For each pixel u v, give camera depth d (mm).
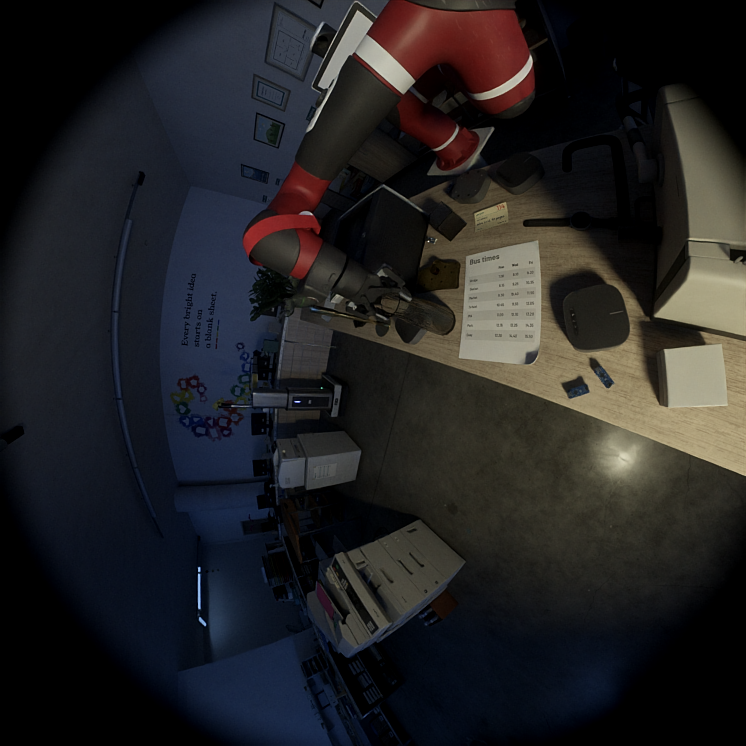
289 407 2463
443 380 1706
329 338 3385
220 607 3447
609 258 241
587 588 559
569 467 868
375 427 2420
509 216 408
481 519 1253
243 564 5398
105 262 1366
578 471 821
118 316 1796
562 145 260
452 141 468
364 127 186
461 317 535
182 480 4653
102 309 1518
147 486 2674
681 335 151
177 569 2796
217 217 3792
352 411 2881
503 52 78
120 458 1940
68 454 893
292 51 780
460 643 1020
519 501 1067
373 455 2414
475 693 679
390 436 2191
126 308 2124
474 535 1264
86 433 1244
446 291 578
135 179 1315
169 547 2836
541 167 299
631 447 616
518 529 1019
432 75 237
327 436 2664
